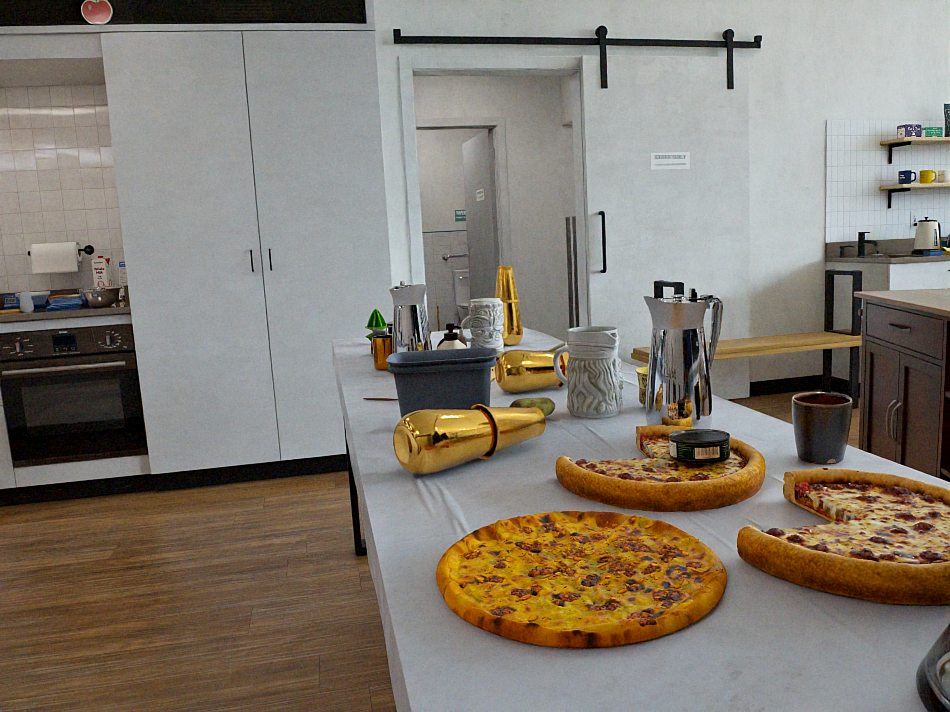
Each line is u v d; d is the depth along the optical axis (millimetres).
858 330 4348
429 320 8439
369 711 1767
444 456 1101
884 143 4817
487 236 6737
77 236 3857
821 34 4659
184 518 3153
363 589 2415
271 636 2140
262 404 3542
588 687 574
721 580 713
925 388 2219
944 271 4425
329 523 3019
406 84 4117
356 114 3453
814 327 4942
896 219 4965
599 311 4511
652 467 1029
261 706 1803
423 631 673
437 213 8297
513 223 6469
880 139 4852
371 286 3581
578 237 4599
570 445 1257
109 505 3364
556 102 6405
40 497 3444
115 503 3389
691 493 923
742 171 4597
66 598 2434
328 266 3522
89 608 2357
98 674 1969
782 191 4748
